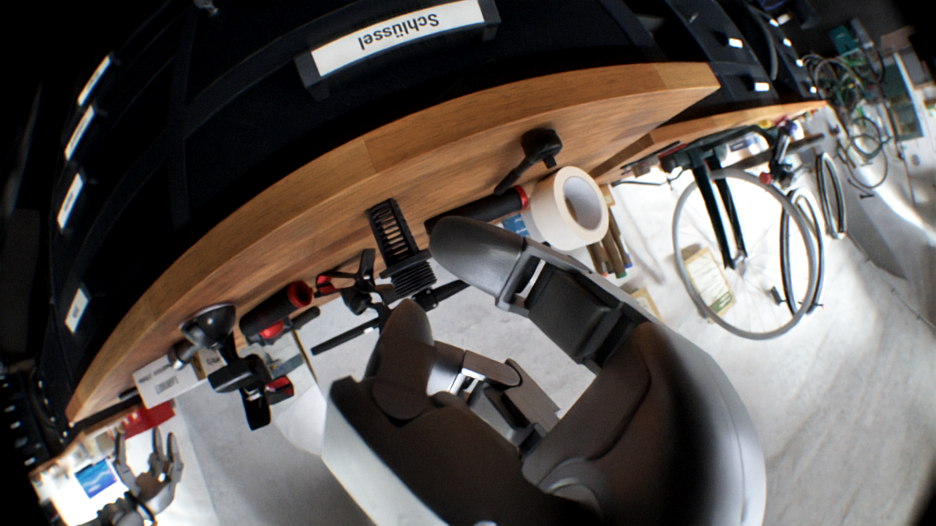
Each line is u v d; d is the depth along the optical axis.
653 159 0.566
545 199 0.356
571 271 0.099
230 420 1.335
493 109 0.154
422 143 0.150
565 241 0.371
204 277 0.134
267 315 0.293
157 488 0.137
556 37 0.190
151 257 0.149
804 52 1.209
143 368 0.186
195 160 0.155
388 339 0.066
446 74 0.181
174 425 0.924
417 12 0.138
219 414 1.260
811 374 0.812
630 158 0.526
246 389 0.226
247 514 0.984
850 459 0.385
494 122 0.155
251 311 0.303
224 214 0.163
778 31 0.606
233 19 0.145
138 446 0.825
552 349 1.104
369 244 0.316
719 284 1.093
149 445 0.849
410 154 0.150
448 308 1.113
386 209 0.196
